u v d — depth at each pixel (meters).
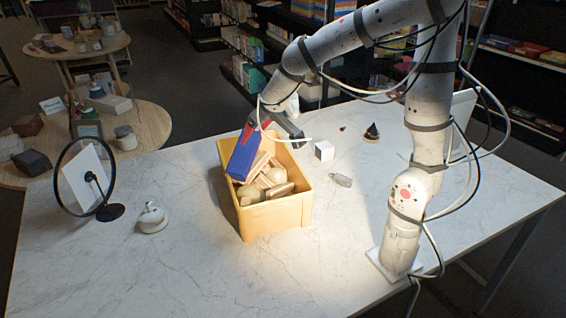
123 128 1.592
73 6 4.103
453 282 1.888
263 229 1.032
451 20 0.574
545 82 3.189
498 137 3.180
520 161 2.858
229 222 1.101
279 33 2.940
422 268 0.952
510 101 3.471
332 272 0.944
